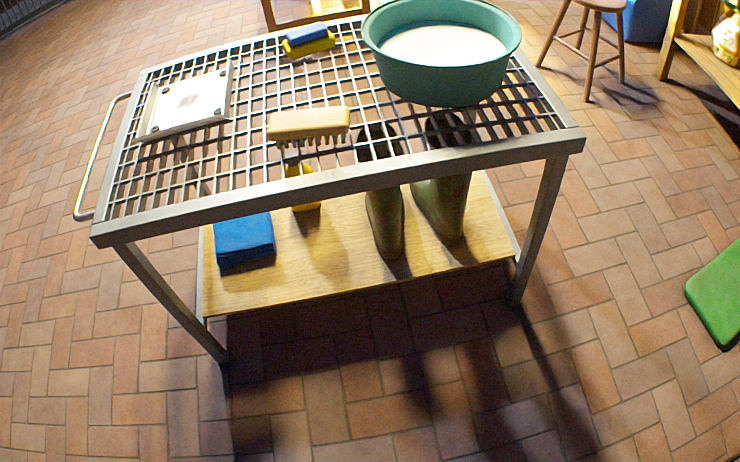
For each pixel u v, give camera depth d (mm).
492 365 1175
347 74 2022
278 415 1148
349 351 1244
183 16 2738
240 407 1165
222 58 1047
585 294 1264
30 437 1089
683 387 1030
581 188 1506
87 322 1360
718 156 1543
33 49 3144
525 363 1167
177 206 726
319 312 1325
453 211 1061
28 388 1204
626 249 1337
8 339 1329
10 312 1409
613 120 1707
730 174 1477
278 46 1007
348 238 1228
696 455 895
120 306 1392
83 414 1152
